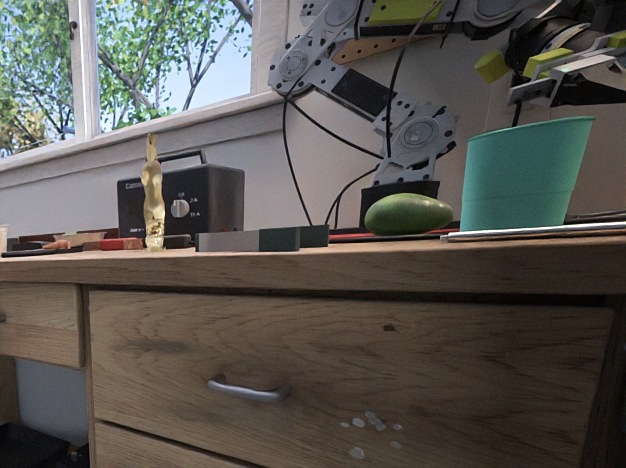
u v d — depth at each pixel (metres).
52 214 1.524
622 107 0.669
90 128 1.430
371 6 0.669
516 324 0.357
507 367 0.366
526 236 0.377
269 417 0.515
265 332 0.498
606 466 0.355
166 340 0.594
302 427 0.490
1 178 1.651
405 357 0.411
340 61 0.863
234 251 0.542
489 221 0.414
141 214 0.928
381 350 0.423
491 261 0.343
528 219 0.397
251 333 0.510
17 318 0.807
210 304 0.539
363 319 0.429
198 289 0.568
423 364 0.403
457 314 0.380
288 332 0.481
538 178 0.388
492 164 0.406
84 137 1.422
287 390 0.482
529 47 0.594
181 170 0.847
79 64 1.378
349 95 0.701
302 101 0.940
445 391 0.396
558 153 0.380
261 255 0.463
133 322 0.626
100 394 0.699
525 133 0.386
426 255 0.369
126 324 0.636
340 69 0.705
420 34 0.683
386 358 0.422
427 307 0.393
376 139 0.866
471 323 0.375
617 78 0.488
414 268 0.376
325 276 0.424
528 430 0.365
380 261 0.391
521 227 0.401
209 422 0.572
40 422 1.802
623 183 0.681
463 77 0.771
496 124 0.751
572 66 0.512
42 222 1.566
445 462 0.407
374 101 0.685
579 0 0.567
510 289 0.339
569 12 0.593
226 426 0.556
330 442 0.472
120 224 0.971
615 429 0.348
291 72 0.737
